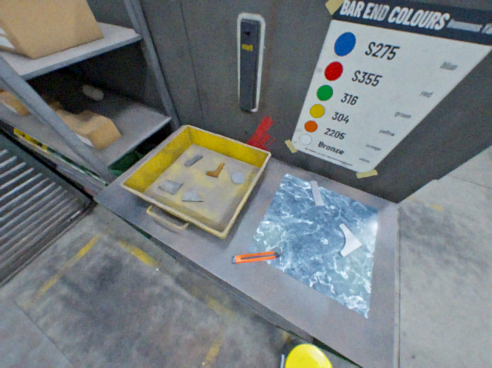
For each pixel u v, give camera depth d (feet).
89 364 4.580
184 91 2.478
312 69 1.560
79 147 1.870
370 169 1.989
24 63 1.483
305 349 3.893
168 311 5.260
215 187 2.210
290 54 1.557
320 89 1.643
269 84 1.838
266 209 2.050
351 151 1.939
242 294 2.697
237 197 2.127
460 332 5.057
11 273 5.754
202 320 5.144
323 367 3.745
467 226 6.994
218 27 1.676
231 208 2.037
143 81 2.696
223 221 1.940
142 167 2.038
